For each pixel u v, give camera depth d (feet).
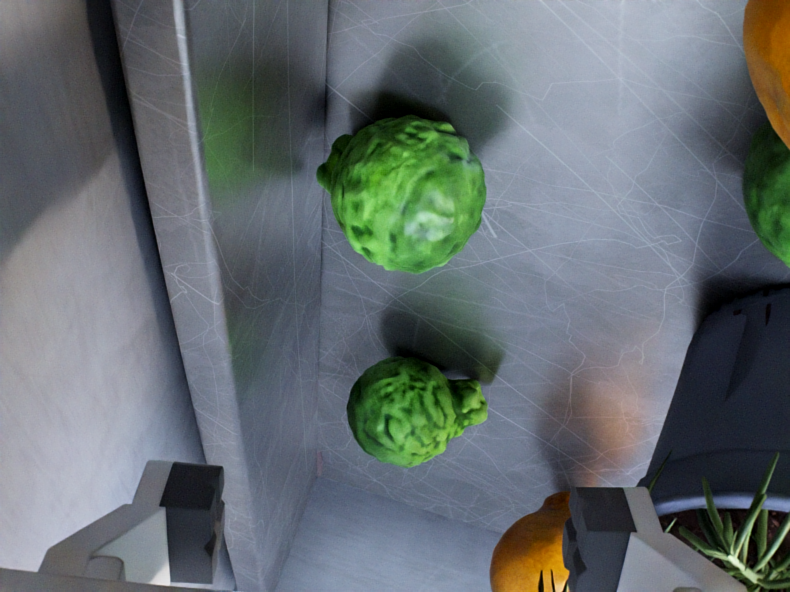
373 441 1.640
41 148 0.770
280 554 2.108
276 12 0.936
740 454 1.113
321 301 1.670
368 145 1.155
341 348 1.781
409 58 1.156
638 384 1.576
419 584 2.284
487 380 1.714
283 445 1.730
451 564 2.312
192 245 0.982
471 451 1.963
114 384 1.100
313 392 1.887
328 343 1.781
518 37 1.079
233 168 0.960
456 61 1.137
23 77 0.706
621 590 0.615
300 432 1.876
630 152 1.168
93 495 1.131
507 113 1.181
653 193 1.212
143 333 1.147
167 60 0.765
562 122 1.164
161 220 0.961
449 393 1.660
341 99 1.250
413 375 1.647
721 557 1.012
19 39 0.683
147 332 1.160
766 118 1.053
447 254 1.184
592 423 1.724
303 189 1.287
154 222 0.971
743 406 1.168
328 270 1.585
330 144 1.330
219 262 1.011
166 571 0.614
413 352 1.713
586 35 1.046
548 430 1.794
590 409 1.687
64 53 0.756
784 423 1.125
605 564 0.612
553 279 1.421
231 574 2.170
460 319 1.583
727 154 1.117
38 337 0.868
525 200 1.301
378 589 2.272
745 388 1.185
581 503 0.633
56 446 0.980
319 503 2.370
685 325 1.410
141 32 0.747
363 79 1.209
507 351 1.617
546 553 1.807
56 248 0.853
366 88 1.220
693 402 1.237
